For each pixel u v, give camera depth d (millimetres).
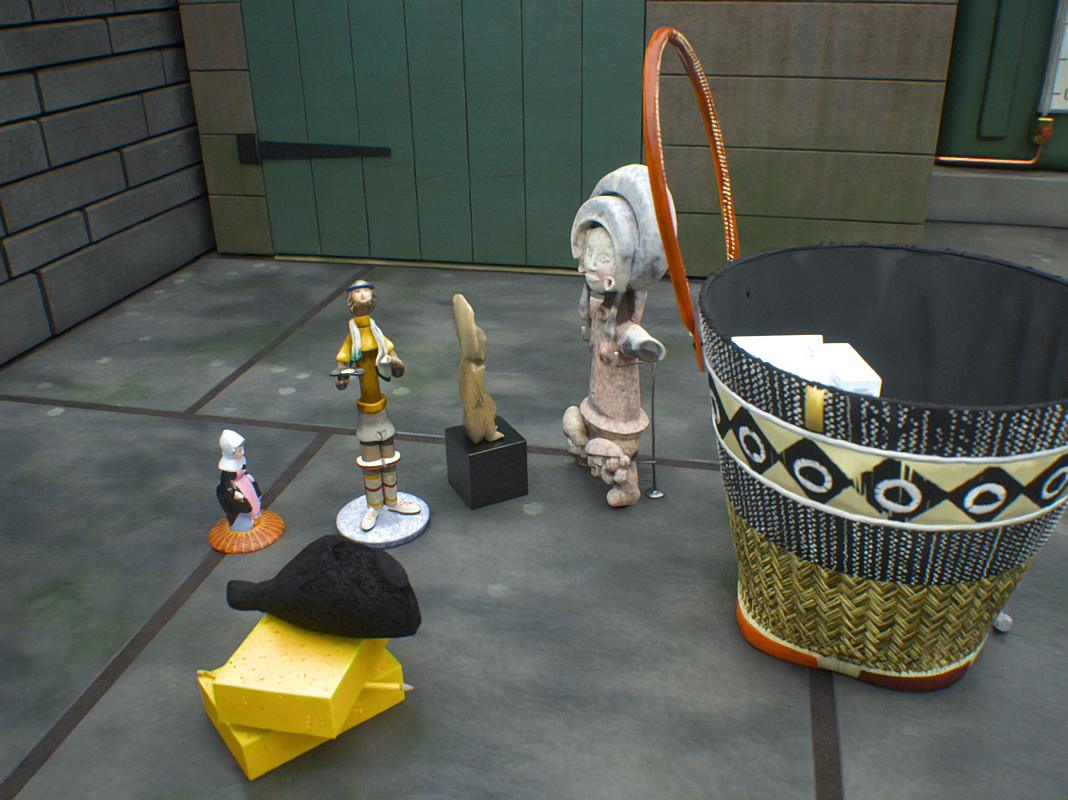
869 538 688
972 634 778
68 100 1605
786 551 755
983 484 638
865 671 793
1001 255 1978
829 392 630
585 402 1113
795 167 1699
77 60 1651
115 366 1499
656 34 745
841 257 947
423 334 1602
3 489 1145
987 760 729
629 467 1075
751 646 863
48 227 1586
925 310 942
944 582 704
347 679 718
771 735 762
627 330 1004
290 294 1810
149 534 1050
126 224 1793
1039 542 726
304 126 1879
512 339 1573
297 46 1810
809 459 676
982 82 2129
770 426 692
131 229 1815
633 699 804
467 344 1023
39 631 894
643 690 814
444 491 1127
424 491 1128
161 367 1492
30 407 1362
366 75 1804
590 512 1079
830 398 633
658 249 943
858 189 1691
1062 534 1016
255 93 1871
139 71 1792
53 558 1008
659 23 1644
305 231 1984
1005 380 893
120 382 1440
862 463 649
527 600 933
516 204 1852
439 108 1801
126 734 772
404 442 1243
